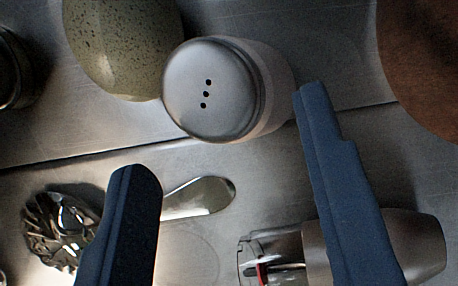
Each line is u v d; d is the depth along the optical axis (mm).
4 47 198
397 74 153
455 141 166
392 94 229
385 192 258
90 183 255
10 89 206
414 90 150
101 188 256
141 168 129
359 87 227
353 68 223
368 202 78
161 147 244
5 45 198
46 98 230
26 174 252
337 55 219
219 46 123
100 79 179
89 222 249
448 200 260
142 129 239
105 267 100
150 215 123
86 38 165
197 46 122
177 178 253
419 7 119
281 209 263
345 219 77
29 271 286
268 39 216
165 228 270
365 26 213
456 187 256
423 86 142
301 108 106
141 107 233
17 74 204
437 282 291
